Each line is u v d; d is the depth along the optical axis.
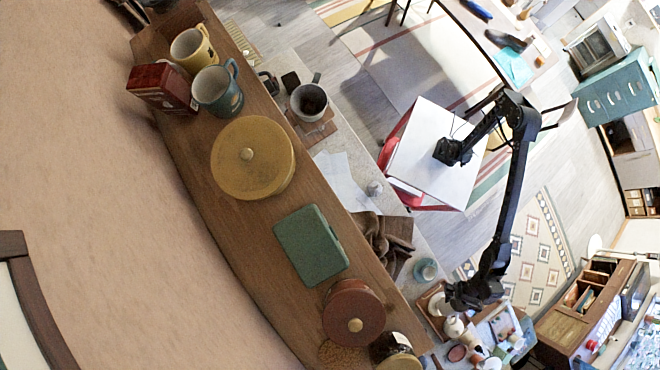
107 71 0.353
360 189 1.017
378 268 0.466
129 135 0.358
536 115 0.495
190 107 0.451
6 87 0.110
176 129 0.488
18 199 0.113
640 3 0.696
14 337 0.058
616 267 1.283
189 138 0.487
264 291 0.464
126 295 0.198
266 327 0.438
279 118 0.488
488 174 1.900
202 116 0.490
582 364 0.960
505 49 1.203
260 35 2.004
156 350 0.189
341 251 0.416
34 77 0.158
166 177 0.423
